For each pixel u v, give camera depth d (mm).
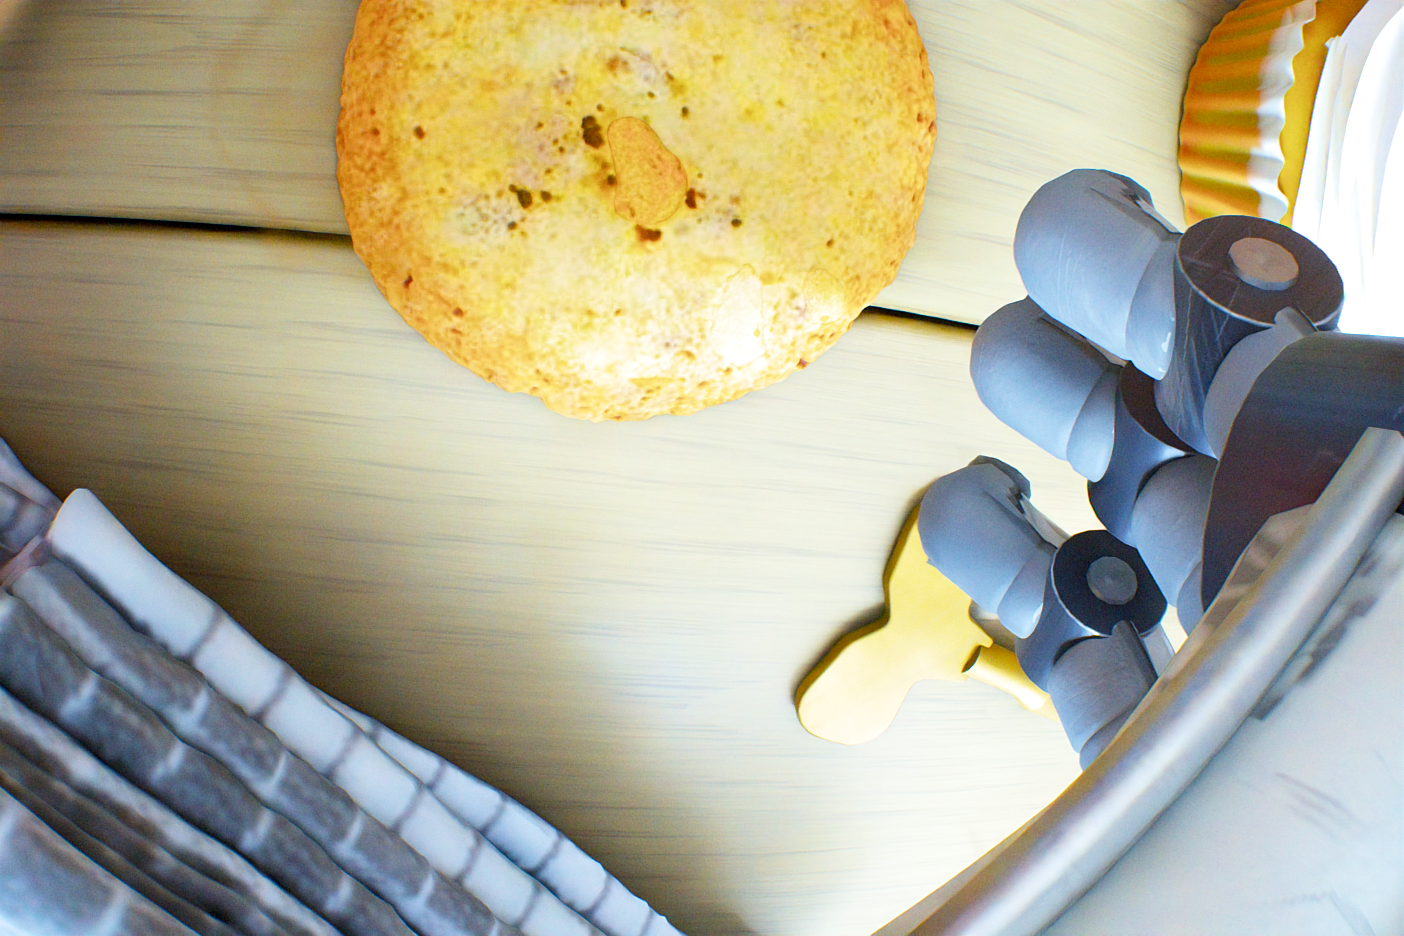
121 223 96
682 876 143
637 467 116
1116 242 56
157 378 100
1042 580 78
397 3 86
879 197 103
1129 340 57
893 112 100
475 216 94
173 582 90
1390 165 76
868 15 95
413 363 106
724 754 135
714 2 91
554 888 121
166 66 88
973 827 153
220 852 75
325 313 102
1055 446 75
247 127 92
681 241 100
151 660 80
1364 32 78
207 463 105
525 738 127
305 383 104
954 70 105
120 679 77
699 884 144
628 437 114
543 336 101
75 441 100
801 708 130
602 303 101
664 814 137
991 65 106
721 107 95
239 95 91
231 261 97
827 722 132
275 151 94
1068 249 59
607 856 138
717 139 96
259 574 111
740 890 147
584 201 97
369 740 102
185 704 81
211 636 92
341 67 92
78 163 89
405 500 112
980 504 83
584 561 119
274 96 92
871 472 122
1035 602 79
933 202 111
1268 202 95
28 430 98
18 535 88
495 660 122
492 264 97
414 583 116
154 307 97
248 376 103
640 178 96
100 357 98
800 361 112
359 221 96
